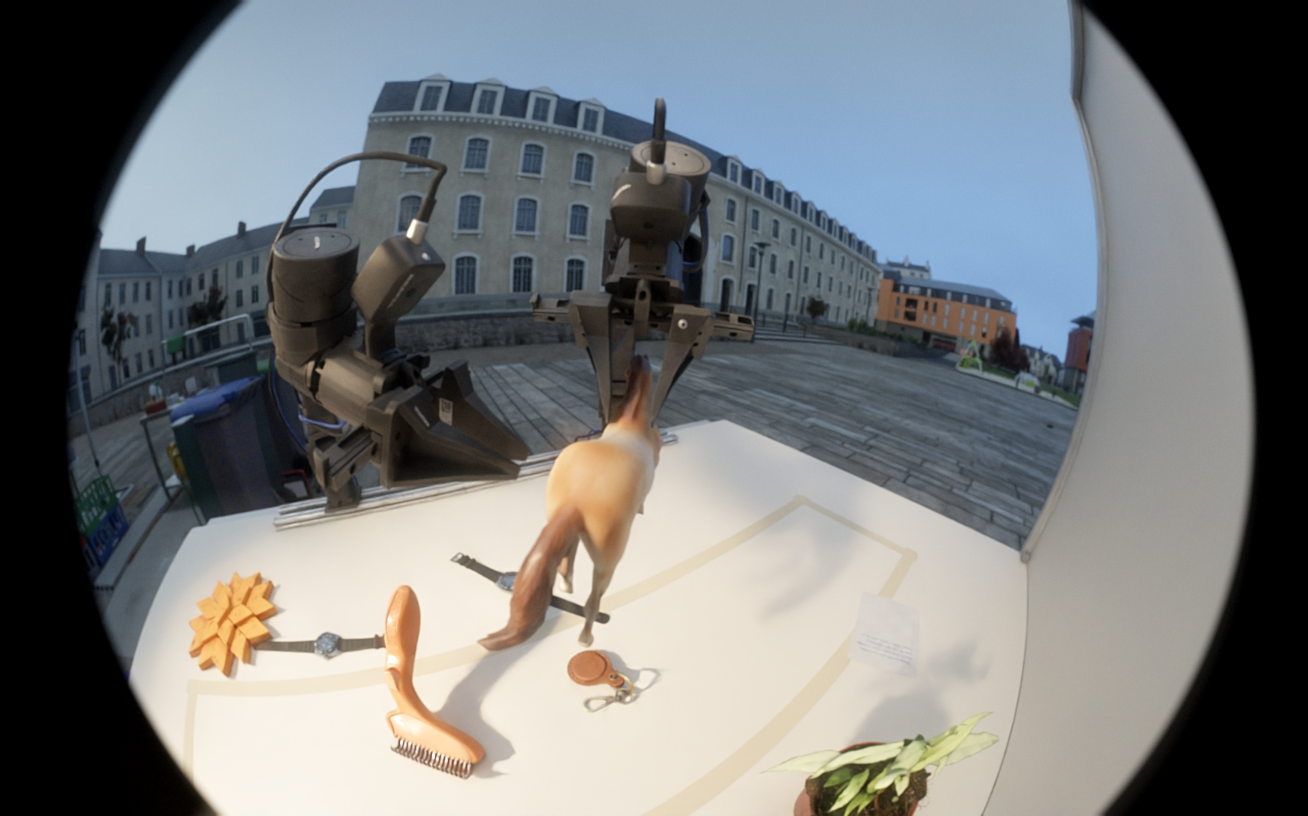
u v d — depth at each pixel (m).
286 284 0.100
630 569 0.425
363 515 0.424
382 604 0.284
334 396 0.145
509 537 0.456
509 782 0.146
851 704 0.225
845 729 0.199
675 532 0.509
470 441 0.177
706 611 0.363
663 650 0.307
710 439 0.875
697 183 0.210
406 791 0.100
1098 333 0.221
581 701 0.240
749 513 0.567
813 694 0.245
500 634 0.140
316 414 0.330
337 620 0.233
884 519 0.544
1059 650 0.126
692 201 0.227
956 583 0.360
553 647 0.295
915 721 0.183
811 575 0.419
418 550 0.389
